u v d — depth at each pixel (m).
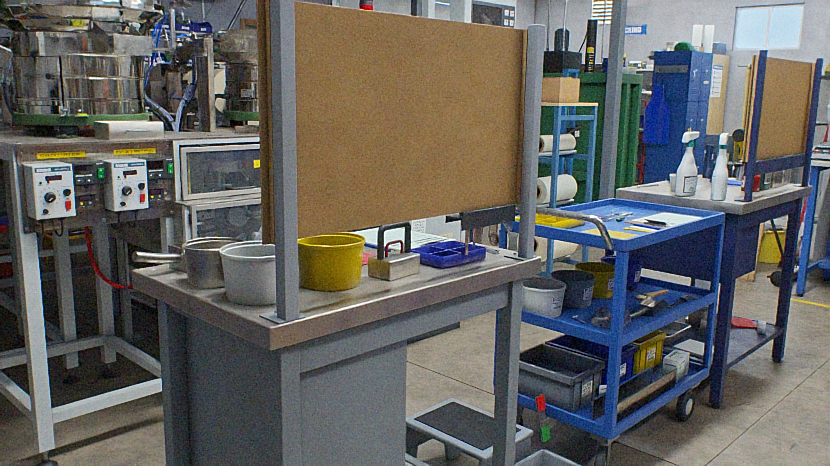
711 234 3.037
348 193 1.420
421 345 3.776
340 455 1.551
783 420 2.979
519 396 2.627
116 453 2.611
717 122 10.178
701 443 2.769
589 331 2.382
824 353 3.770
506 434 1.920
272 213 1.286
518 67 1.753
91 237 5.482
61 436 2.729
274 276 1.394
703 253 3.072
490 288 1.794
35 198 2.249
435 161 1.588
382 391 1.617
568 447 2.718
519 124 1.787
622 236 2.447
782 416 3.017
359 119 1.412
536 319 2.529
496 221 1.764
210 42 2.935
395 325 1.565
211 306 1.413
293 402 1.374
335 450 1.538
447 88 1.582
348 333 1.468
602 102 6.660
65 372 3.334
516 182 1.816
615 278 2.290
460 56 1.597
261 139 1.258
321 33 1.317
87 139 2.494
